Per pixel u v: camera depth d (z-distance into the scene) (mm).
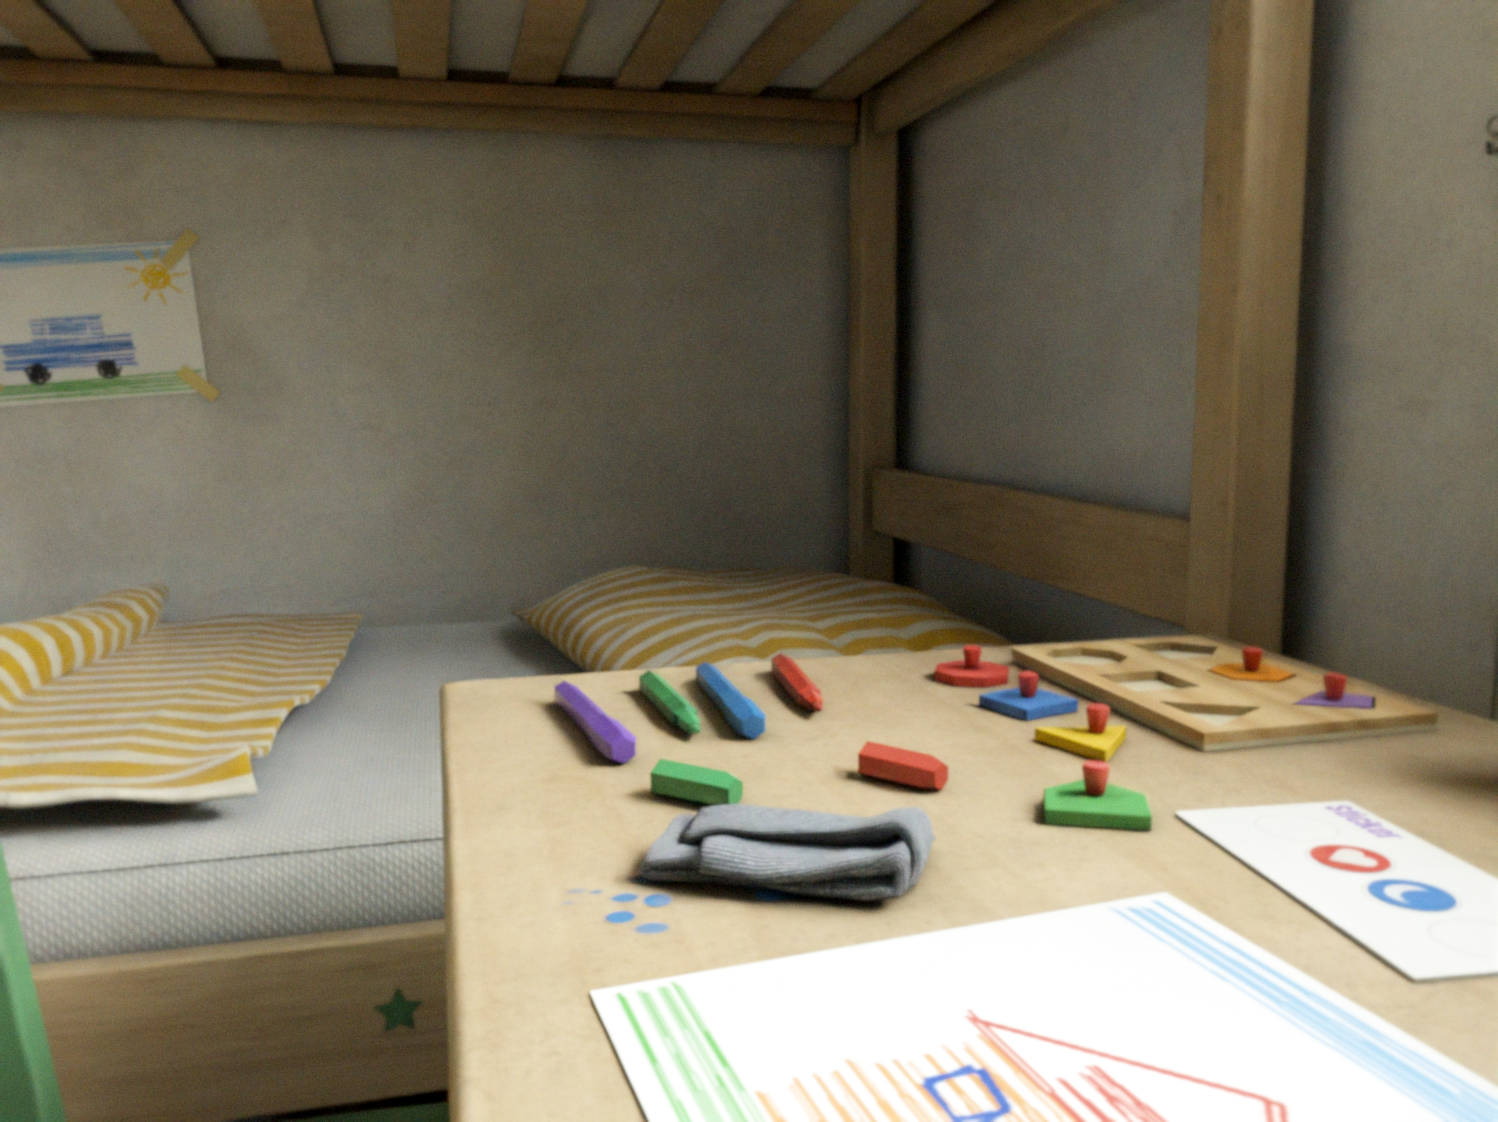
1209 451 1042
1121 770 582
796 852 442
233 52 1578
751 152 1879
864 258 1860
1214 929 408
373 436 1796
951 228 1759
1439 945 394
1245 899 435
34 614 1714
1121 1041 339
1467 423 895
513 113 1725
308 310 1752
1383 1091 314
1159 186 1258
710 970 385
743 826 457
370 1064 917
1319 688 695
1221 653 788
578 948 401
